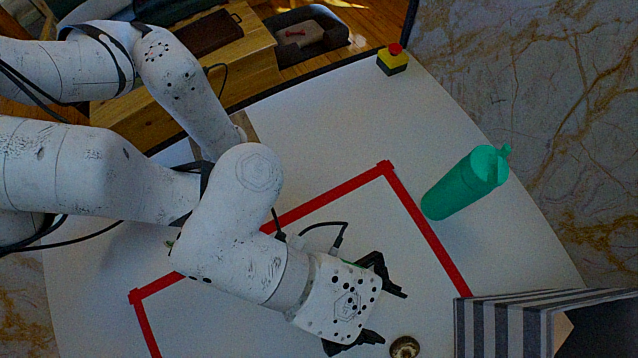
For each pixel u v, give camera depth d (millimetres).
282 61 1585
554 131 440
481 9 448
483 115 610
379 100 676
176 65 326
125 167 204
